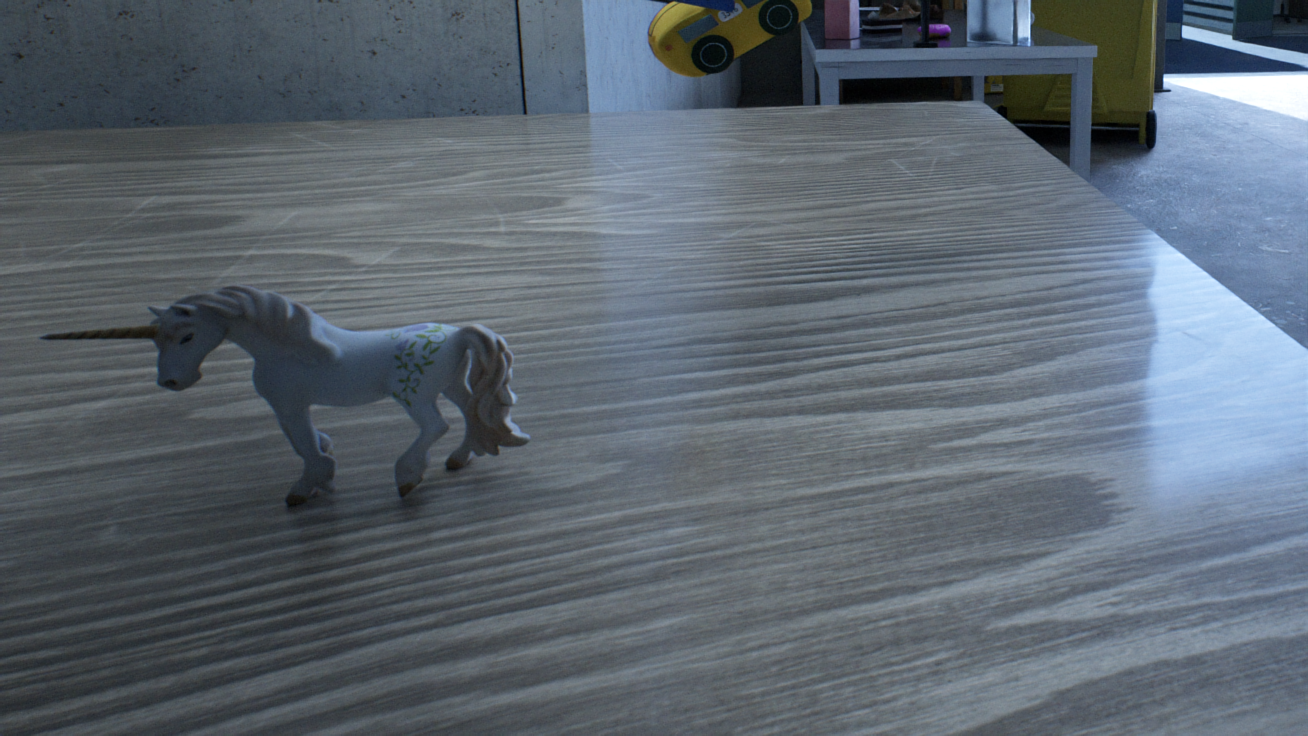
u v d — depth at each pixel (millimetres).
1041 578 366
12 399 492
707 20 659
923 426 480
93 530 387
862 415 490
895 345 577
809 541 385
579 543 380
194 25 1276
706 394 508
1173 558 380
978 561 375
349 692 306
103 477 424
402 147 1074
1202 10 11836
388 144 1088
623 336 579
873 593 355
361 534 384
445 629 333
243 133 1130
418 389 403
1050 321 621
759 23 678
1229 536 395
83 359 537
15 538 382
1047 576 367
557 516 398
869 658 323
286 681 310
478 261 705
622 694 305
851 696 306
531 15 1400
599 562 369
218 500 407
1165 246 783
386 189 897
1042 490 426
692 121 1268
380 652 322
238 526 389
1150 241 796
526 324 593
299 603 345
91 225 775
